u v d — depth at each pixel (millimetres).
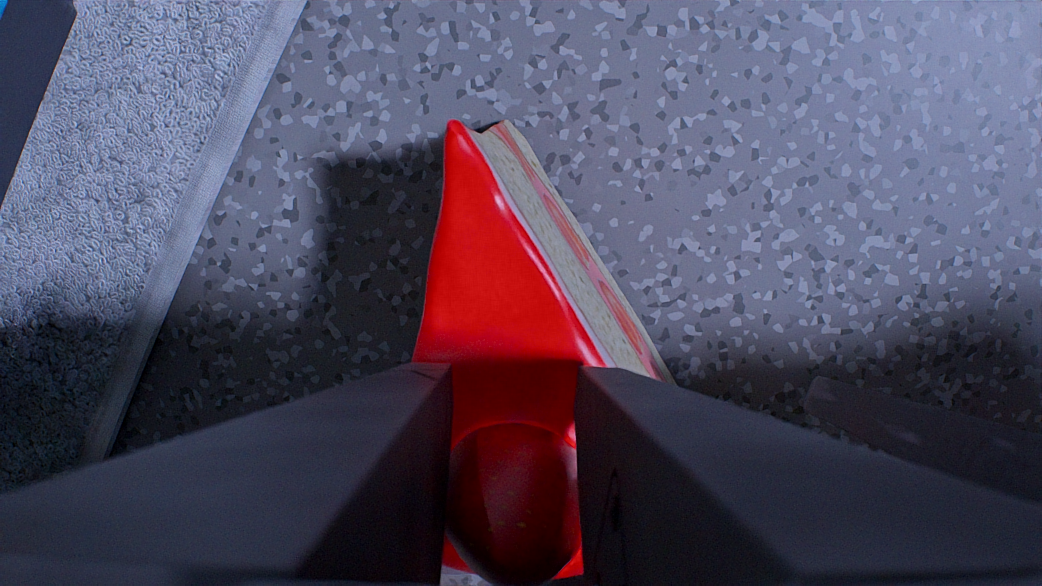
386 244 199
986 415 200
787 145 188
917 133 186
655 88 187
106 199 197
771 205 192
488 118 191
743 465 52
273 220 200
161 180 195
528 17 185
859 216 191
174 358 210
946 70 182
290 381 209
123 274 201
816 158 189
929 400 200
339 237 200
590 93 188
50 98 192
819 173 189
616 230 195
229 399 211
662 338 201
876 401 127
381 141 194
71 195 197
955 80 182
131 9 186
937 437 116
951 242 191
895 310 195
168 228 197
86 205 197
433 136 193
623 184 193
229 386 210
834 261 194
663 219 194
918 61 182
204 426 213
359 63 190
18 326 206
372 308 203
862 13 180
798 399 202
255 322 206
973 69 181
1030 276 191
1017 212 188
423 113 192
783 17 182
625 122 189
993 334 195
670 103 188
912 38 181
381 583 54
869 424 127
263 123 194
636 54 186
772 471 50
